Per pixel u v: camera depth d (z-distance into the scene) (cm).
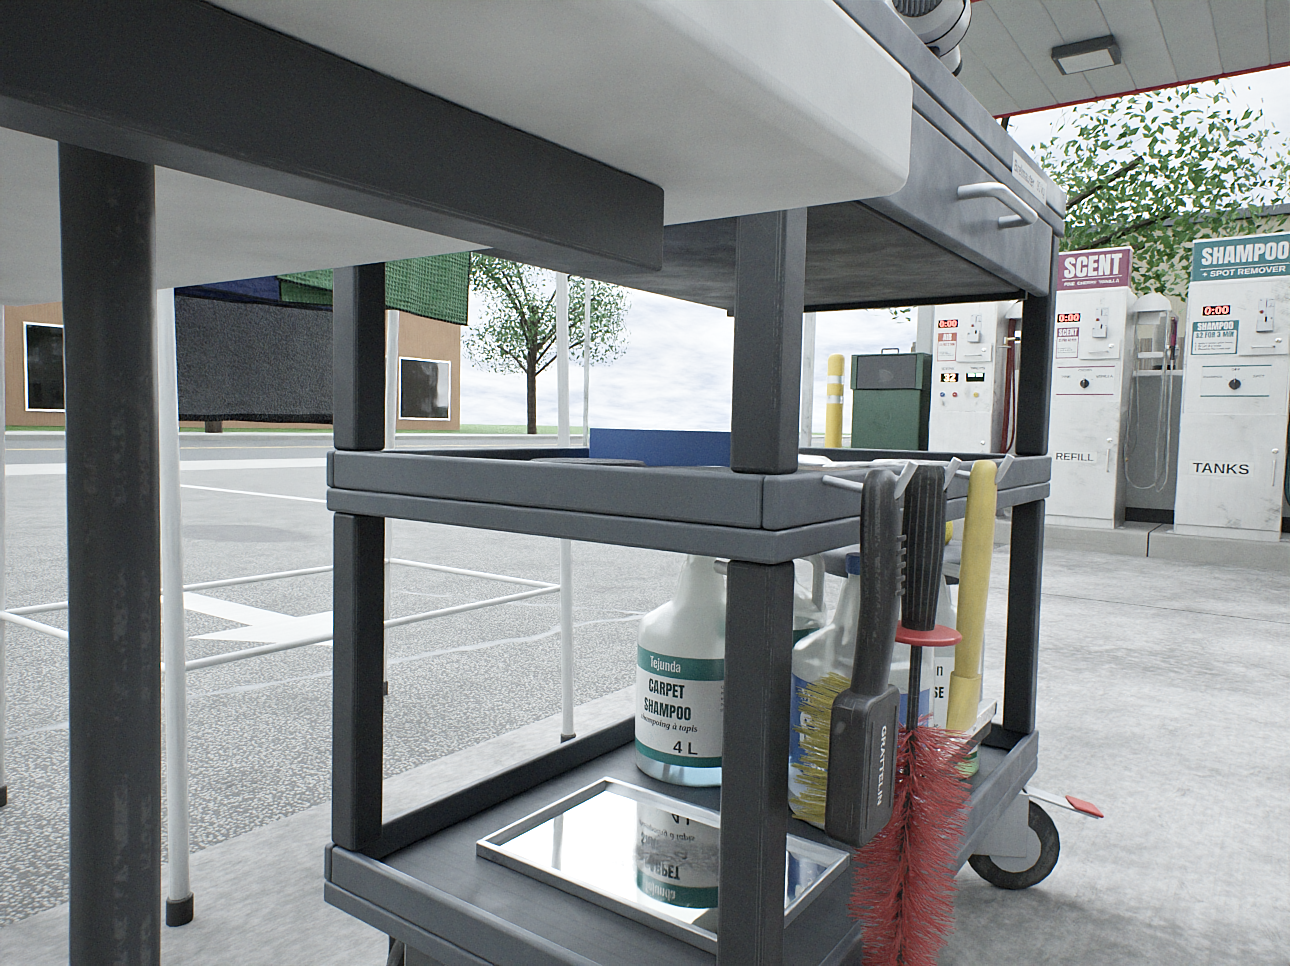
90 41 16.9
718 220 76.9
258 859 125.5
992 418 499.6
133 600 27.7
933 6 102.4
